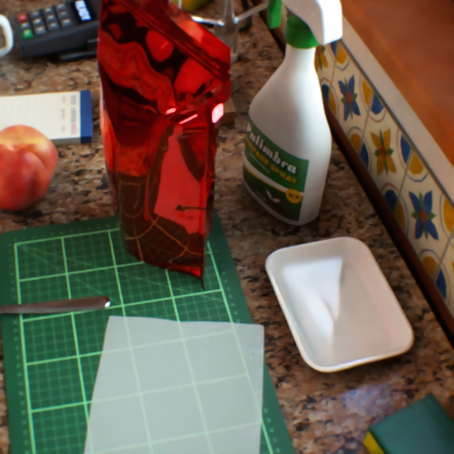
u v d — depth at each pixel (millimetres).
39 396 653
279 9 708
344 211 837
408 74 722
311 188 773
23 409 643
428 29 781
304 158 742
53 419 639
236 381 677
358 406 669
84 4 1013
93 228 794
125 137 652
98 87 966
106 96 655
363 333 715
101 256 769
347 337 711
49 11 1004
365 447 641
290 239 804
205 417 650
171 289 745
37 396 653
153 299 735
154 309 727
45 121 895
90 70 990
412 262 819
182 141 622
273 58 1031
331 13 643
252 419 652
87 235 787
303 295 743
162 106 602
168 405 656
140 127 630
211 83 575
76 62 1001
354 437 647
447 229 725
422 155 756
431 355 711
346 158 947
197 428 643
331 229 817
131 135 644
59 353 686
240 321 723
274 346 710
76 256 766
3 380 665
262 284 760
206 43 554
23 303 722
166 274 758
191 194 670
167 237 718
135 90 625
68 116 904
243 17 982
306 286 751
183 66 591
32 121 894
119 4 640
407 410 632
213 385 673
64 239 781
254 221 819
